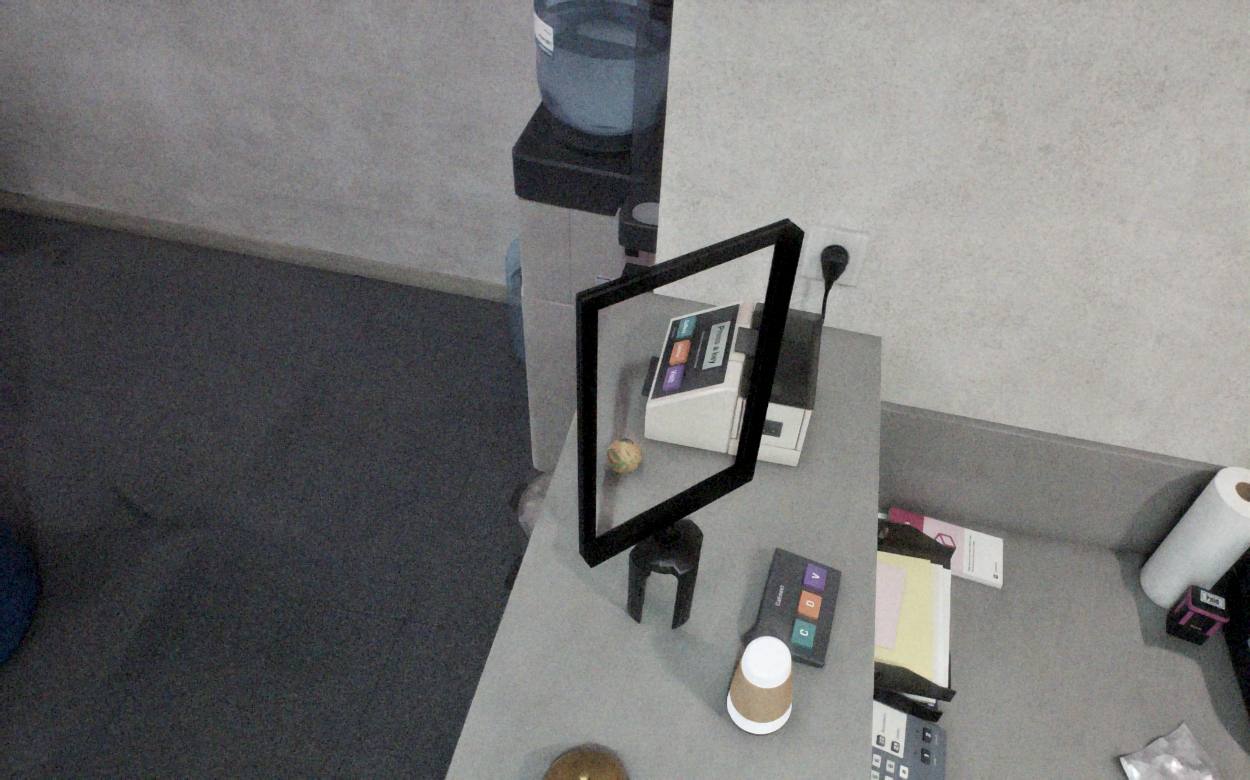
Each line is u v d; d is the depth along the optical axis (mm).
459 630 2088
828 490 1093
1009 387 1355
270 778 1800
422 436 2464
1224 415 1347
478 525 2294
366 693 1951
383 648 2028
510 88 2357
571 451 1072
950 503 1534
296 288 2787
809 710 891
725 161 1132
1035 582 1504
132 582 2039
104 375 2435
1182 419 1363
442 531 2265
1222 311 1212
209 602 2036
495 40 2266
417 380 2602
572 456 1067
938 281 1229
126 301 2637
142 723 1833
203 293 2709
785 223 675
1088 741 1316
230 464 2302
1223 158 1054
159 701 1868
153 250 2805
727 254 629
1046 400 1365
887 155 1101
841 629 961
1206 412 1347
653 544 862
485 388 2622
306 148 2558
